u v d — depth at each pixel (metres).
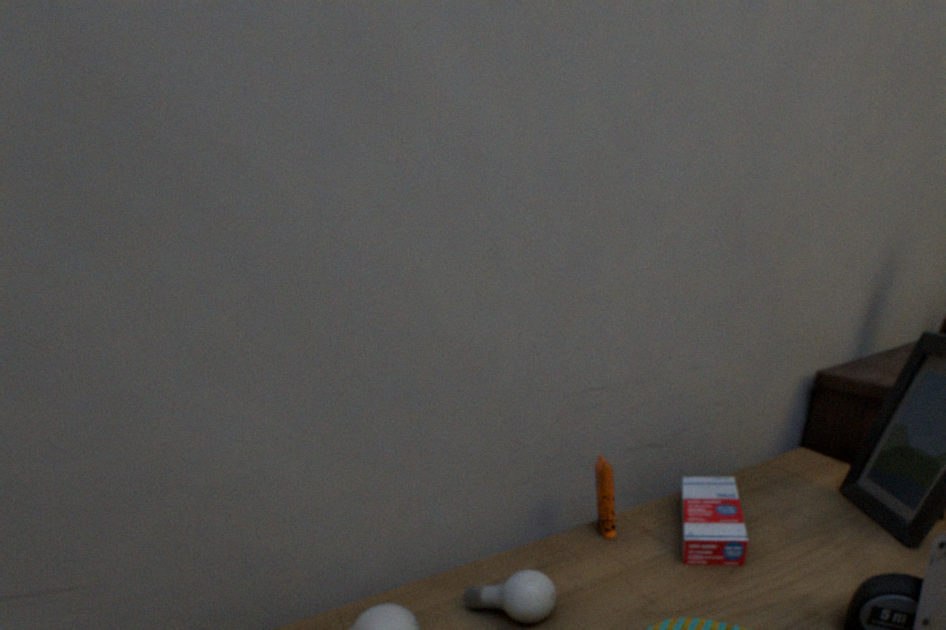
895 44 0.698
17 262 0.428
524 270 0.560
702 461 0.858
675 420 0.780
